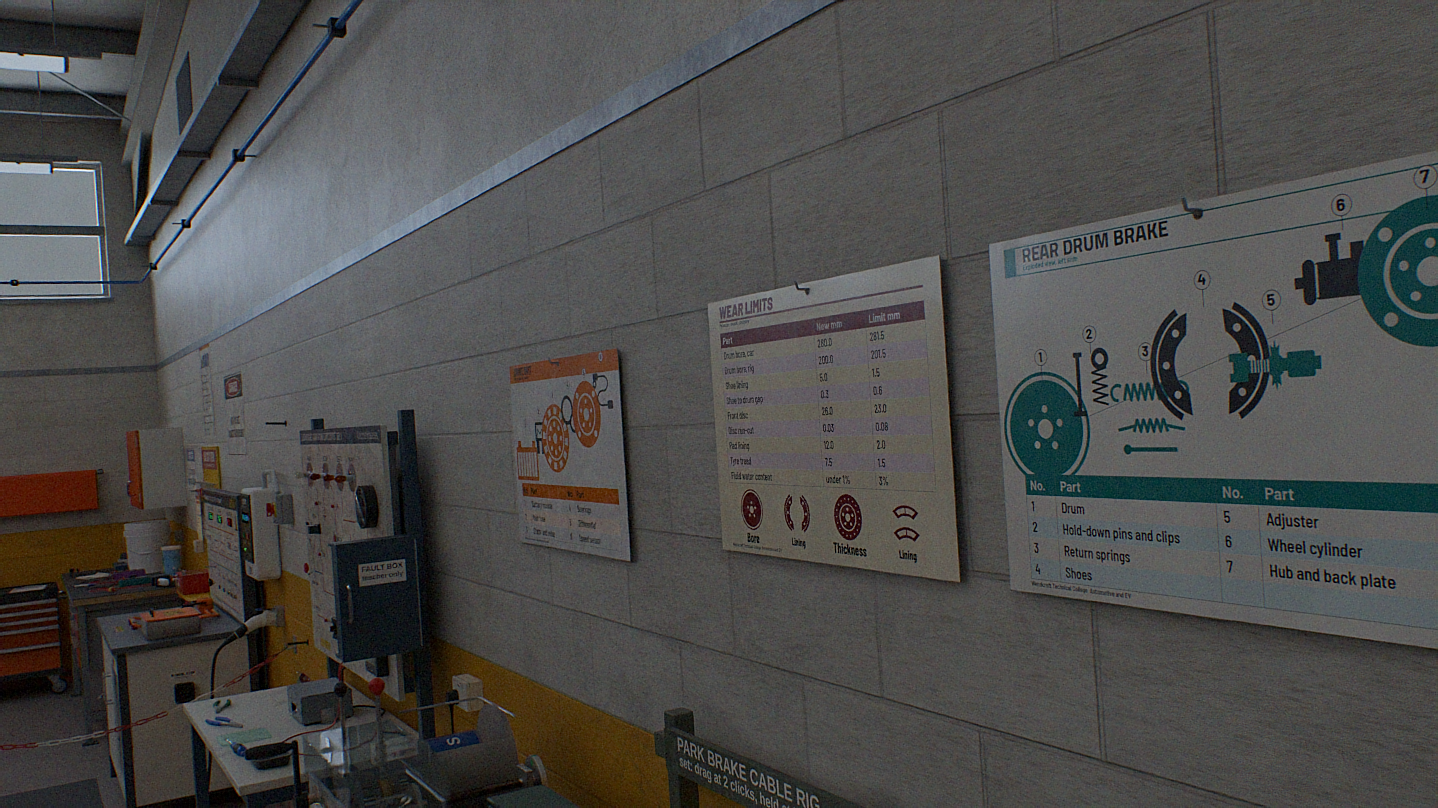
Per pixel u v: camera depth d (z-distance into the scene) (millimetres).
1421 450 1014
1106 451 1306
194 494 8067
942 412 1532
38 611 8724
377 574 3301
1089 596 1338
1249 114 1150
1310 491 1103
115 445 9520
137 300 9637
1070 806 1400
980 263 1476
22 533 9172
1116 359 1288
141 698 5630
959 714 1558
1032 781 1451
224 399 6708
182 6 7017
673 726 2080
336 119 4178
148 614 5910
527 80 2681
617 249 2340
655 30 2157
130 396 9587
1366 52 1049
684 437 2151
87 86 9023
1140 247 1253
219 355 6772
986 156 1457
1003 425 1440
